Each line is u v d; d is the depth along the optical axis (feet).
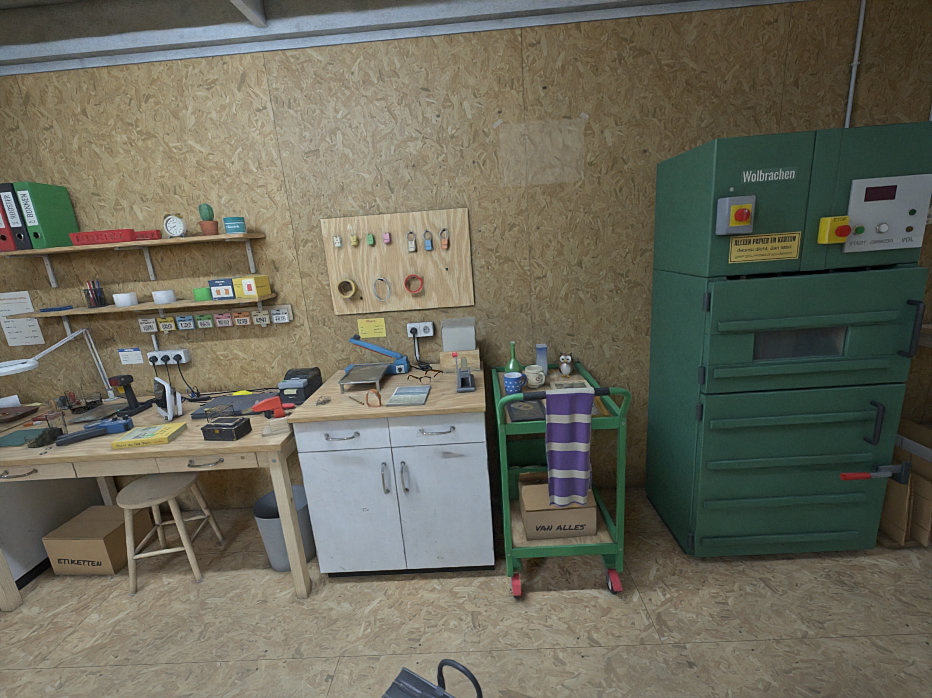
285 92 6.490
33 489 6.910
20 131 6.701
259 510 6.753
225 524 7.888
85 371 7.692
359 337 6.959
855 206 4.952
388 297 7.121
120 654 5.402
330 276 7.138
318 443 5.640
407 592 6.031
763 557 6.178
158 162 6.777
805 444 5.608
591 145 6.593
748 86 6.349
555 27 6.207
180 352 7.408
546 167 6.684
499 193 6.794
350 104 6.514
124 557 6.975
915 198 4.918
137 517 7.249
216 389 7.730
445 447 5.618
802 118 6.442
